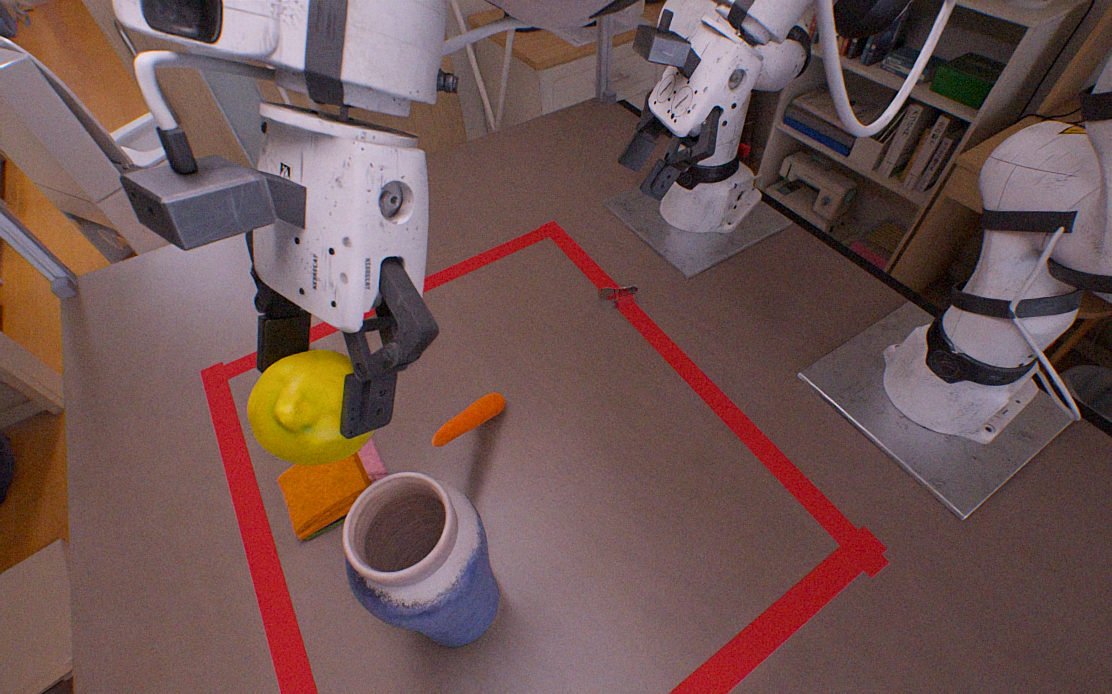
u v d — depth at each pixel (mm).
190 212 214
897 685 581
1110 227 480
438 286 993
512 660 606
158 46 1350
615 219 1103
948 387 715
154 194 209
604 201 1125
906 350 786
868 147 1864
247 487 748
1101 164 466
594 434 787
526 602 644
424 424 805
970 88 1552
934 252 1808
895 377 793
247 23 220
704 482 735
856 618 623
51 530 1557
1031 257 594
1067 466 735
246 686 597
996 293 616
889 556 666
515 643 617
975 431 749
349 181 246
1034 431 757
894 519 695
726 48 507
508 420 806
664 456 761
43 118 1681
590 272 1005
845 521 695
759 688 582
